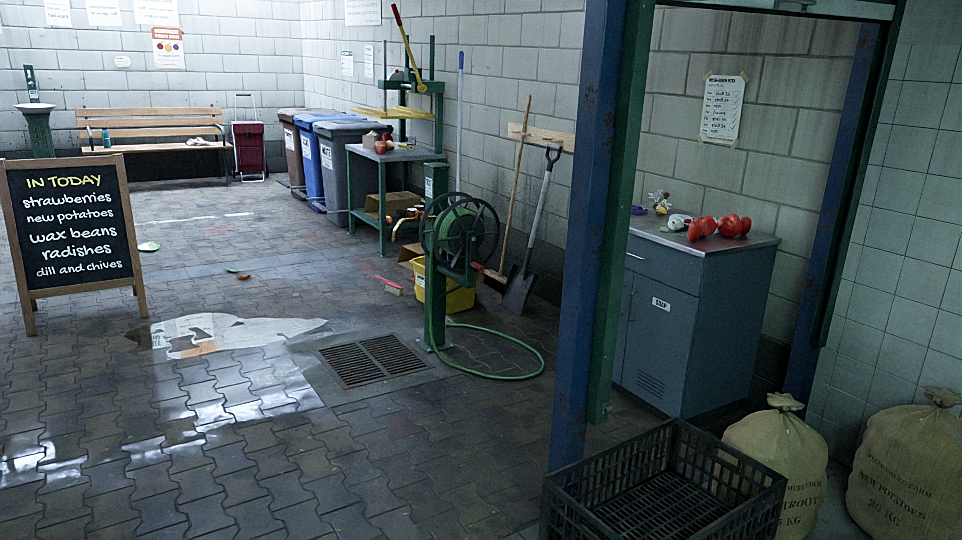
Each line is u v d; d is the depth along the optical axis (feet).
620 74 5.468
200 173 25.261
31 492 7.799
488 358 11.546
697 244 8.726
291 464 8.470
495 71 14.641
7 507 7.546
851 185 7.853
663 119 10.719
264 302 13.632
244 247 17.147
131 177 24.051
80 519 7.393
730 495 7.104
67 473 8.155
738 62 9.394
